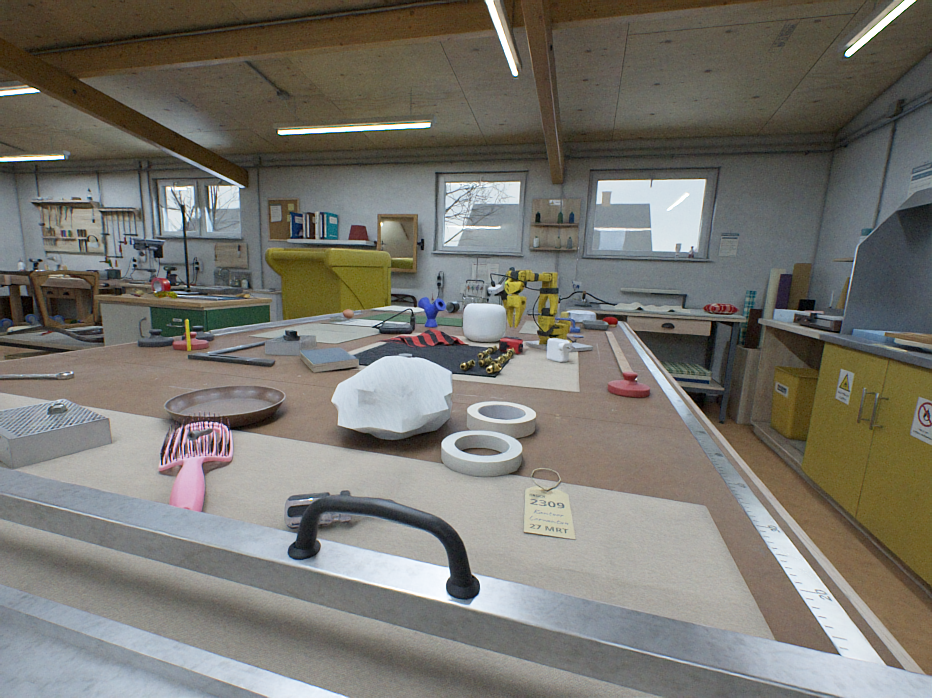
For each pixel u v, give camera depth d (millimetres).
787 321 3067
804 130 3704
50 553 368
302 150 4994
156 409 745
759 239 3964
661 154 4068
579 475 563
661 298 4260
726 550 415
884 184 3026
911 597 1663
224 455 576
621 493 518
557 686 268
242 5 2788
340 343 1469
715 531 446
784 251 3927
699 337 4224
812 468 2454
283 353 1237
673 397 956
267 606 321
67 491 351
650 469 589
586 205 4311
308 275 3655
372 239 4975
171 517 321
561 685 269
